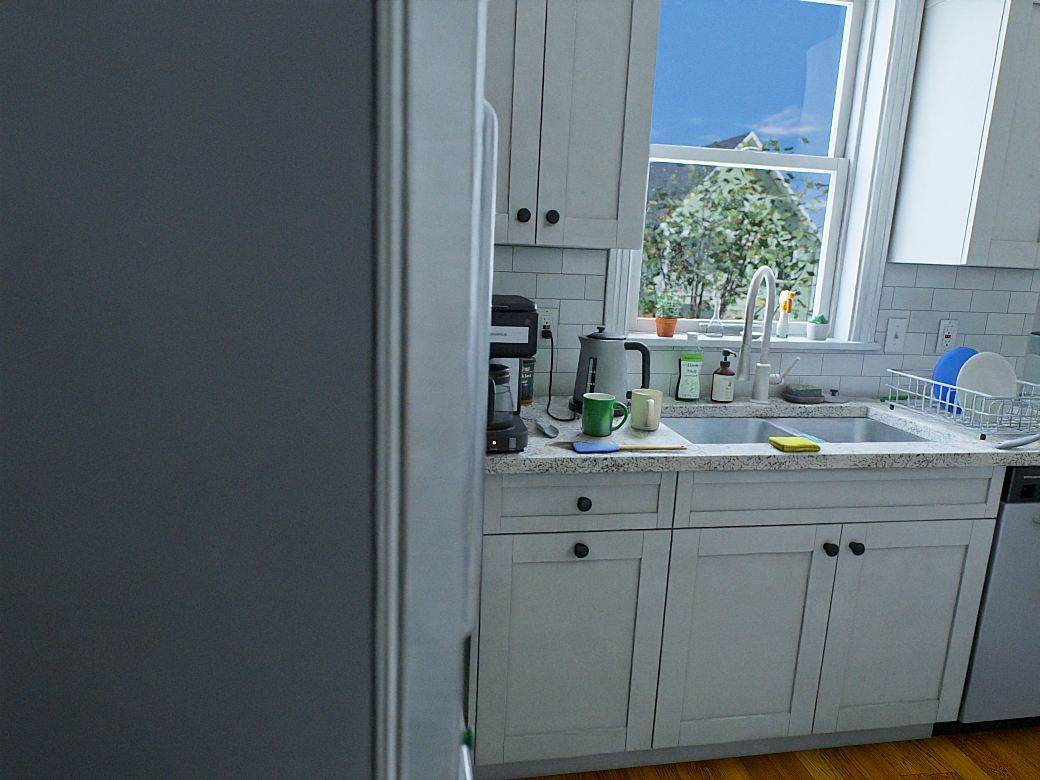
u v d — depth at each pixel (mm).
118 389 432
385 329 459
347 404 459
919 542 1795
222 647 478
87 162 403
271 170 421
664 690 1748
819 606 1780
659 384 2221
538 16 1627
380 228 446
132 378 432
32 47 386
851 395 2355
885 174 2209
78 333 421
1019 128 1917
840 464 1662
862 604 1813
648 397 1768
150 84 400
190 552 461
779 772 1876
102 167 405
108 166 405
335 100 420
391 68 429
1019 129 1917
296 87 414
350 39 414
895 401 2215
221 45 403
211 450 449
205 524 459
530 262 2065
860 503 1746
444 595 500
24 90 390
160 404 438
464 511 492
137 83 399
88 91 396
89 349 424
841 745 1986
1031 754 1990
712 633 1748
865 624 1828
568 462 1535
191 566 463
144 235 416
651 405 1741
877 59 2184
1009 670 1925
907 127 2188
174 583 463
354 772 517
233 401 446
